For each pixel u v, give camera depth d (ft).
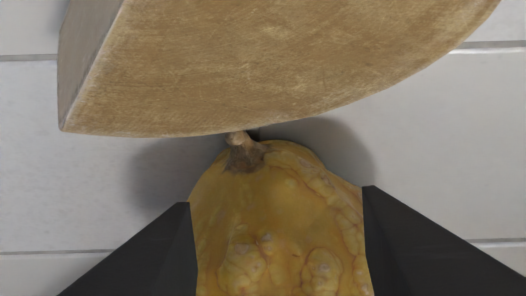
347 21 0.946
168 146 1.260
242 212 1.169
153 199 1.340
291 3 0.924
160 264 0.555
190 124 1.058
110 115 1.041
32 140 1.249
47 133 1.240
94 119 1.046
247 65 0.988
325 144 1.263
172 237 0.579
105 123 1.052
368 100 1.204
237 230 1.152
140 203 1.346
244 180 1.180
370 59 0.990
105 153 1.269
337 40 0.966
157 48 0.965
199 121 1.055
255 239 1.145
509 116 1.228
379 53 0.984
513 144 1.267
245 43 0.963
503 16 1.107
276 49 0.972
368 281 1.162
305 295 1.140
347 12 0.936
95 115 1.041
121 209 1.355
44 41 1.125
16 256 1.438
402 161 1.289
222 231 1.170
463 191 1.337
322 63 0.992
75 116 1.041
